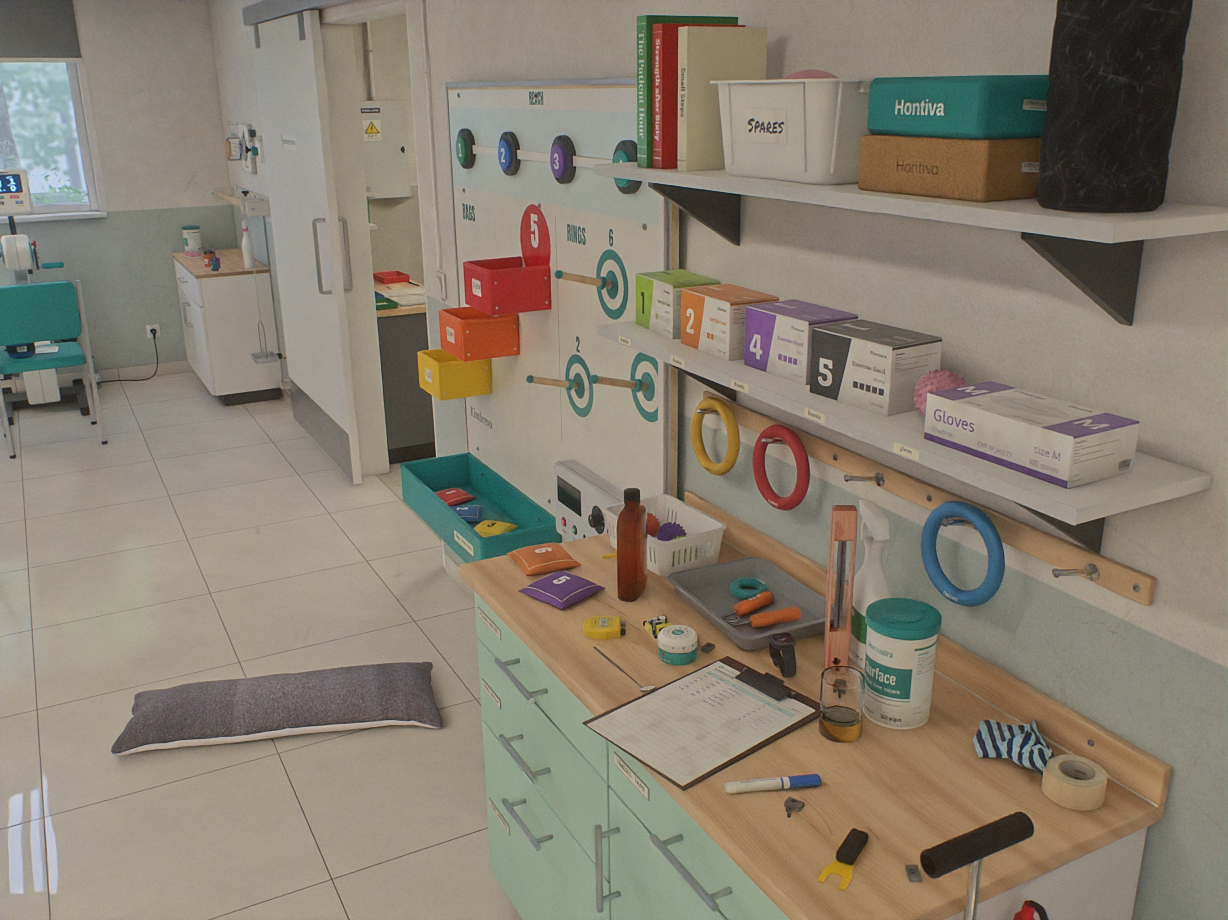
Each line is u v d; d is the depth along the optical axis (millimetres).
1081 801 1480
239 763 3087
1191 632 1424
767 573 2179
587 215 2656
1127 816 1474
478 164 3222
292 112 5100
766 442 2061
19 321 5556
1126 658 1521
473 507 3451
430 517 3375
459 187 3390
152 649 3726
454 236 3493
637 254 2469
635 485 2662
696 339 2035
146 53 6790
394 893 2580
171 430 6142
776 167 1713
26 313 5558
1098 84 1211
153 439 5986
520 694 2145
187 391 6939
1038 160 1397
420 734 3214
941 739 1652
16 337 5578
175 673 3570
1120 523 1494
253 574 4295
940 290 1720
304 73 4786
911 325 1790
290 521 4819
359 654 3675
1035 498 1306
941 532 1806
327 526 4758
